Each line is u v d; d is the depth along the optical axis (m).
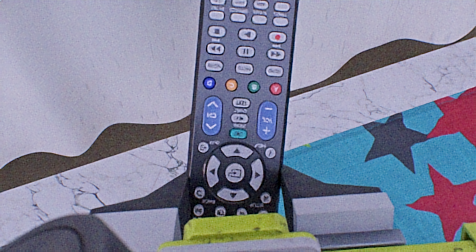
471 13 0.502
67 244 0.088
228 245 0.174
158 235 0.198
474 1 0.485
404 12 0.501
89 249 0.081
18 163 0.601
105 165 0.480
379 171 0.466
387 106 0.499
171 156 0.482
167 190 0.242
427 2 0.490
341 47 0.489
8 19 0.335
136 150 0.486
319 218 0.205
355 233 0.207
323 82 0.693
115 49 0.402
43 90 0.398
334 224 0.206
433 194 0.454
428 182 0.459
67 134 0.453
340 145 0.480
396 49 0.692
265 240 0.175
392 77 0.515
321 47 0.468
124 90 0.452
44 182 0.474
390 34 0.525
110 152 0.648
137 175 0.474
